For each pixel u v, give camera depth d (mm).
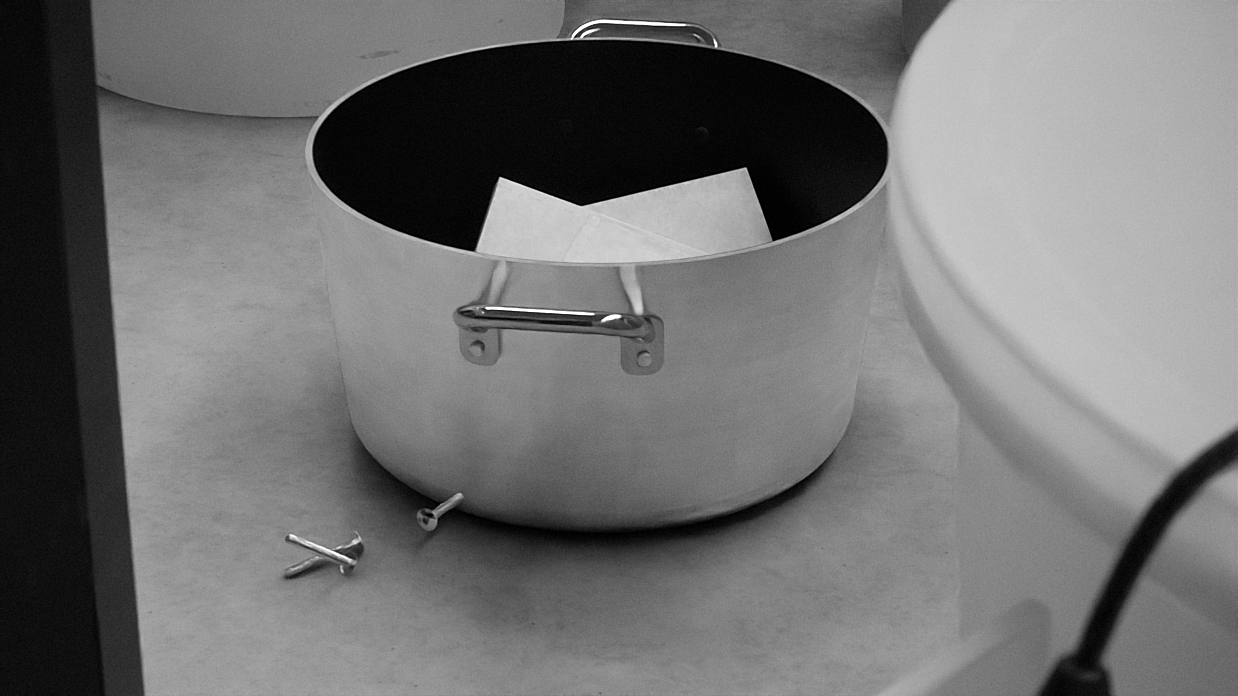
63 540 1013
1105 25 802
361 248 1816
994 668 646
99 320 1007
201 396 2026
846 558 1843
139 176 2348
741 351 1801
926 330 672
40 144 948
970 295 643
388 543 1857
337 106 1957
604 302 1758
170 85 2455
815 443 1892
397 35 2432
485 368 1799
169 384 2041
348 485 1920
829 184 2007
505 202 1976
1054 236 684
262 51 2418
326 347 2090
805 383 1851
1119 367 612
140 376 2051
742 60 2040
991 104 737
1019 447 626
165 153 2388
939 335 662
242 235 2252
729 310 1780
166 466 1941
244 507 1895
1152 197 703
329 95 2441
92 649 1031
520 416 1809
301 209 2293
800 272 1797
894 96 2495
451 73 2039
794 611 1789
